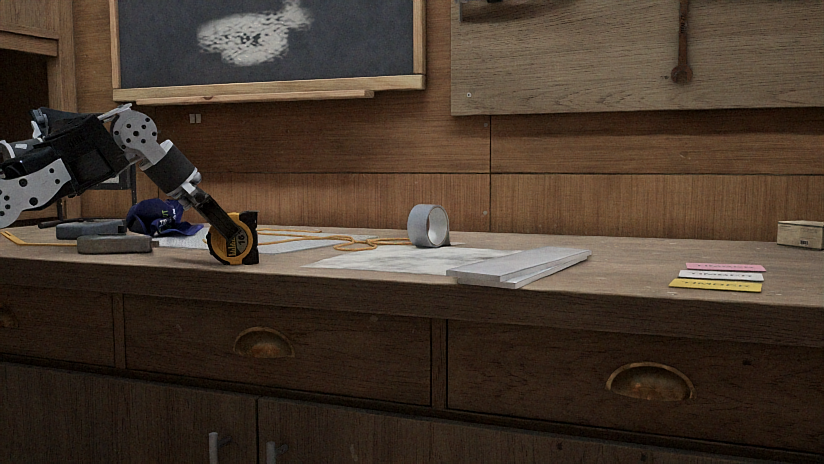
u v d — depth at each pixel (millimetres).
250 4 1784
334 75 1721
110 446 1236
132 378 1236
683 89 1452
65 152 982
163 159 1073
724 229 1465
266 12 1770
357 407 1088
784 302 834
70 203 2018
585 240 1467
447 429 1013
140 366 1228
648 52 1469
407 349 1050
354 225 1757
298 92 1702
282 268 1110
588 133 1543
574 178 1562
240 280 1088
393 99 1692
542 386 984
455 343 1023
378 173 1723
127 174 1791
